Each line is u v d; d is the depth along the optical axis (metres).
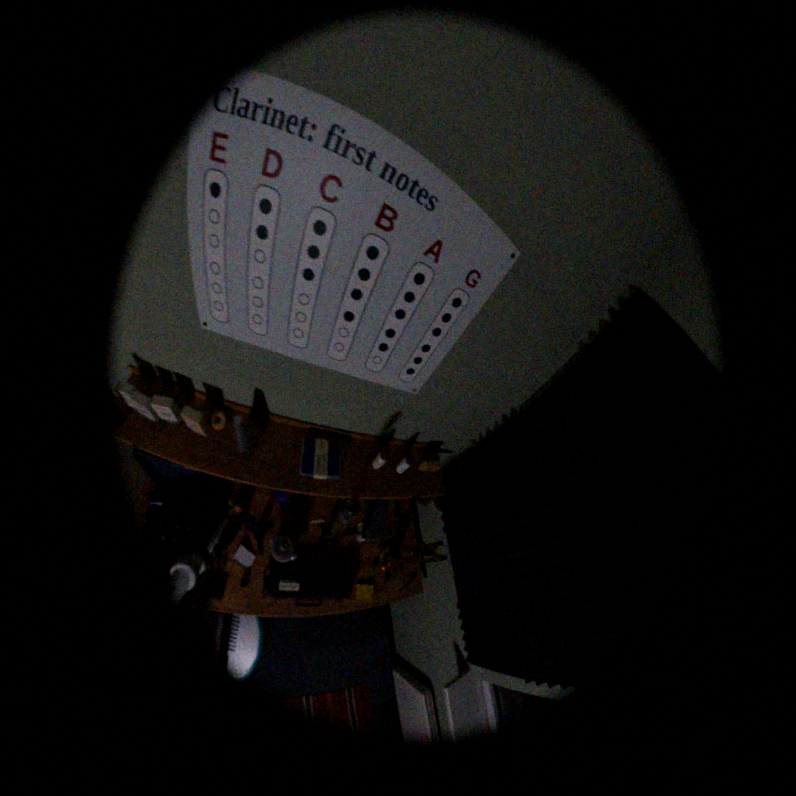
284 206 0.206
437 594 0.795
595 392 0.446
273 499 0.709
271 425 0.523
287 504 0.737
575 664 0.213
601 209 0.252
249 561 0.499
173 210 0.132
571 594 0.338
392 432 0.715
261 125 0.124
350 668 0.725
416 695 0.516
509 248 0.312
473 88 0.141
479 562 0.656
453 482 0.910
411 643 0.806
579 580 0.334
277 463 0.476
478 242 0.301
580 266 0.350
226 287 0.250
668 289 0.278
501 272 0.346
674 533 0.171
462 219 0.271
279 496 0.724
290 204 0.207
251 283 0.264
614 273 0.366
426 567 0.928
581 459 0.457
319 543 0.713
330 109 0.139
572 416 0.504
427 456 0.823
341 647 0.803
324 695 0.522
